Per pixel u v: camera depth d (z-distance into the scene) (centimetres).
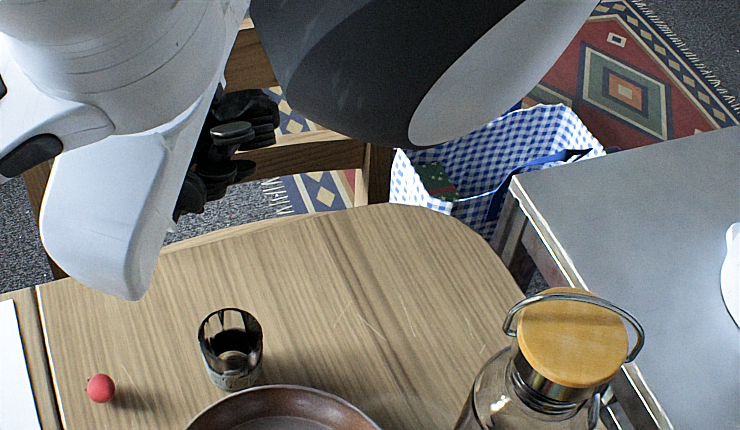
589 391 34.8
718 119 212.9
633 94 215.3
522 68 21.0
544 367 34.3
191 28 27.9
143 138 34.7
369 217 74.5
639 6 250.7
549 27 20.4
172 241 163.5
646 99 214.5
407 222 74.6
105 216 33.6
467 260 72.2
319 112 22.0
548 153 170.1
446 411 61.3
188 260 68.7
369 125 21.6
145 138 34.7
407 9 18.5
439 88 20.1
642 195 75.3
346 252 71.3
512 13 19.2
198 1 27.7
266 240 71.2
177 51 27.9
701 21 251.0
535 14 19.6
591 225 71.8
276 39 21.0
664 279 68.2
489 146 162.4
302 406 58.7
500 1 18.8
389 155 84.1
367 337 65.4
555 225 71.3
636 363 61.7
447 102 20.6
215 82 42.3
